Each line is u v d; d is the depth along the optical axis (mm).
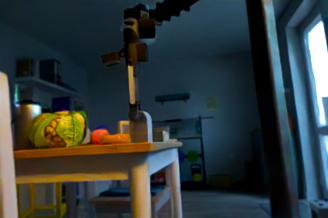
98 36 3526
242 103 4387
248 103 4369
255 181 3960
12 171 403
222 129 4394
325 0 2124
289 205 419
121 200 1345
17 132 847
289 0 2902
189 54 4472
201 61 4615
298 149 3061
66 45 3762
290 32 3130
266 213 2470
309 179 2885
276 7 3040
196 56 4599
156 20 813
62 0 2628
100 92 4904
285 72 3289
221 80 4504
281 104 451
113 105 4820
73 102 4378
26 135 848
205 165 4369
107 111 4827
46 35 3397
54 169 710
